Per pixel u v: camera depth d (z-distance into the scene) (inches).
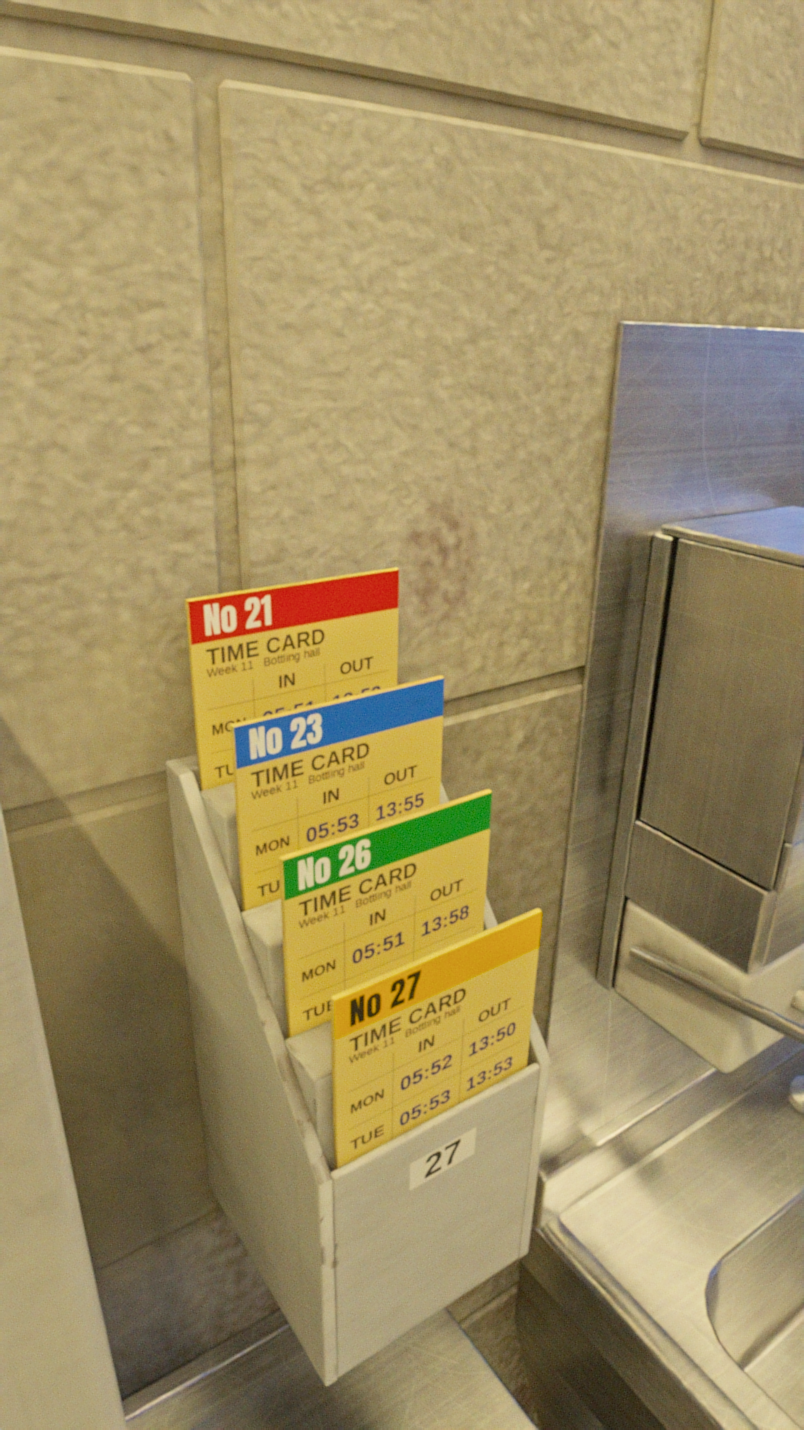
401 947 12.93
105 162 10.05
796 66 15.46
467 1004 12.32
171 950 14.30
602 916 20.73
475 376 13.89
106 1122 14.75
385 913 12.51
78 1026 13.79
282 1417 18.44
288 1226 13.03
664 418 16.38
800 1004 18.98
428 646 15.20
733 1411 19.14
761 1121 26.75
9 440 10.50
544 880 19.21
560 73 12.90
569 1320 23.18
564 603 16.70
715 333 16.39
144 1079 14.88
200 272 11.09
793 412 18.47
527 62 12.55
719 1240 23.10
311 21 10.75
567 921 20.01
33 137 9.57
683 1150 25.77
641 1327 20.91
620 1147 24.40
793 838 16.02
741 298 16.64
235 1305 18.28
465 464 14.35
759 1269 24.11
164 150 10.35
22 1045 6.60
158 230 10.62
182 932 14.31
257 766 11.90
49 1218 7.26
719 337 16.48
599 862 19.93
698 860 17.99
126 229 10.42
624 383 15.53
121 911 13.54
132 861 13.35
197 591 12.51
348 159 11.61
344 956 12.34
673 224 15.09
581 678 17.65
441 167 12.38
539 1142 14.32
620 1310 21.32
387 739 13.02
